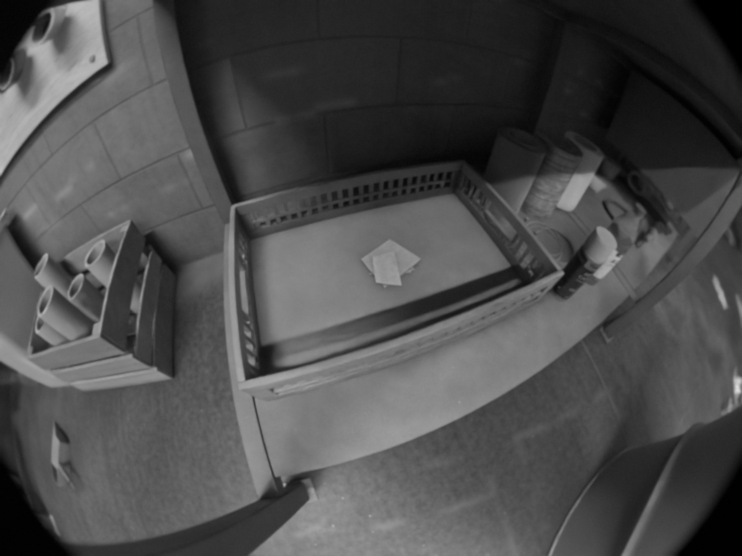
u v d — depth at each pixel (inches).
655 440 14.74
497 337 19.00
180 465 16.33
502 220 25.89
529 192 25.93
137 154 17.45
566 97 28.60
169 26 8.88
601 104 30.74
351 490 17.34
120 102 12.56
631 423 17.68
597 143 39.94
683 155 16.74
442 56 21.24
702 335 22.29
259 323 18.83
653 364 21.81
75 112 9.54
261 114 20.98
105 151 14.87
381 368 17.01
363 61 20.00
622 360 23.16
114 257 18.65
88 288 17.96
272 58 16.99
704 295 28.43
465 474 18.00
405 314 19.69
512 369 17.38
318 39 16.95
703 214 15.75
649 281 31.07
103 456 13.40
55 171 11.51
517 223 20.48
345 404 16.06
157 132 17.13
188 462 16.77
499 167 21.99
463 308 20.03
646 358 22.63
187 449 17.61
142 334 18.62
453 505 16.17
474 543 13.26
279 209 27.12
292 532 14.19
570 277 18.81
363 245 23.62
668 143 19.00
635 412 18.41
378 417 15.59
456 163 25.21
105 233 18.97
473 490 16.93
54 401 14.17
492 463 18.40
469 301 20.41
